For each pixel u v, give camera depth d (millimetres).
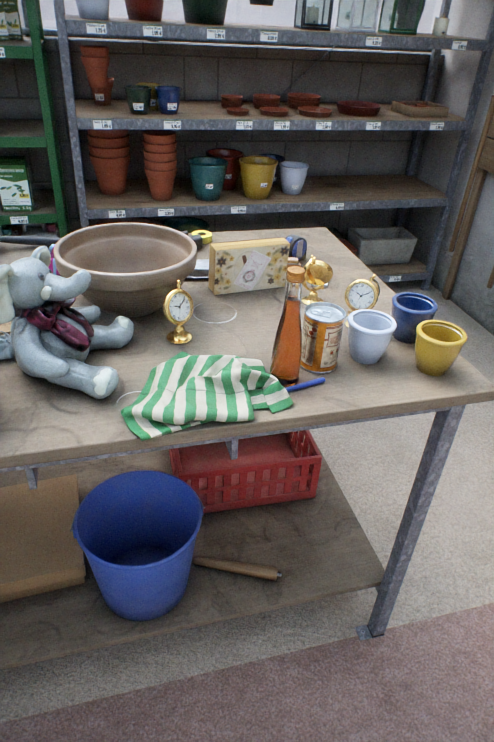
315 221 3390
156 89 2406
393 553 1301
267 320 1147
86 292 1052
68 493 1474
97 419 856
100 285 1005
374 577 1396
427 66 3034
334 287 1297
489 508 1876
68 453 806
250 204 2706
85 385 883
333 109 2823
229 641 1442
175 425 844
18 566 1282
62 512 1420
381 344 991
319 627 1487
